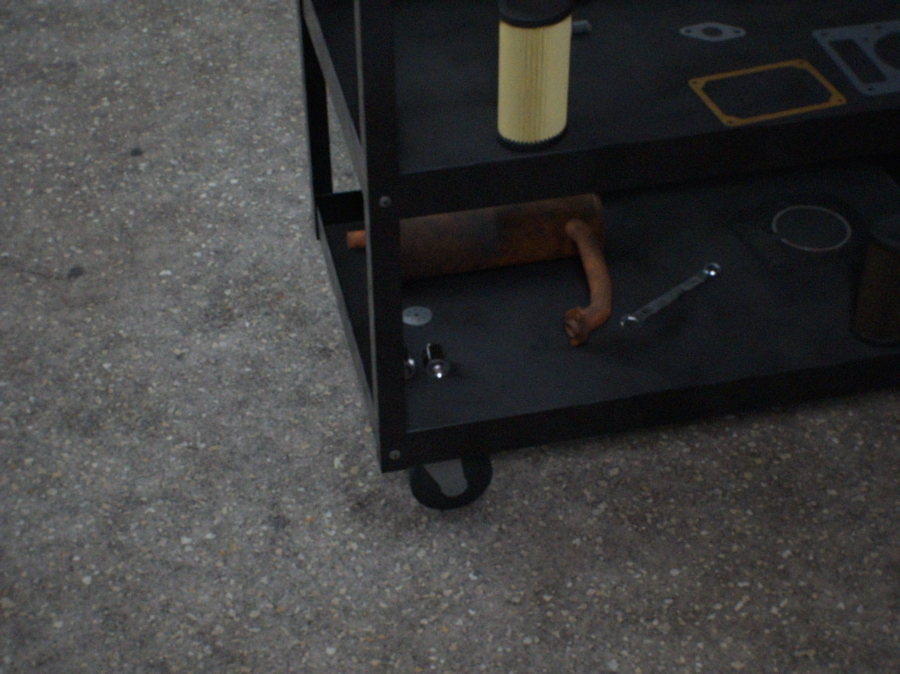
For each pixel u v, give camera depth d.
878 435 1.950
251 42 2.725
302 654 1.691
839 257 2.027
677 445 1.938
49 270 2.222
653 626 1.718
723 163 1.570
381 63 1.406
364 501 1.867
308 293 2.178
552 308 1.950
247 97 2.583
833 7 1.844
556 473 1.902
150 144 2.474
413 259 1.937
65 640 1.707
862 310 1.876
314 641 1.704
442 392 1.830
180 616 1.732
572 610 1.736
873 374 1.815
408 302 1.961
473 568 1.784
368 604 1.744
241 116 2.537
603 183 1.551
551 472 1.903
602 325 1.924
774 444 1.939
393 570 1.783
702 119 1.655
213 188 2.379
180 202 2.350
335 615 1.732
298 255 2.246
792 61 1.745
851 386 1.819
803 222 2.088
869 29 1.801
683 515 1.846
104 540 1.821
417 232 1.934
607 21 1.821
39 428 1.969
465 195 1.523
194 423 1.974
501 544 1.812
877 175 2.173
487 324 1.926
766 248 2.044
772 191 2.145
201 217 2.320
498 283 1.990
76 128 2.512
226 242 2.271
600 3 1.855
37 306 2.159
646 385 1.837
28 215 2.326
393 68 1.412
